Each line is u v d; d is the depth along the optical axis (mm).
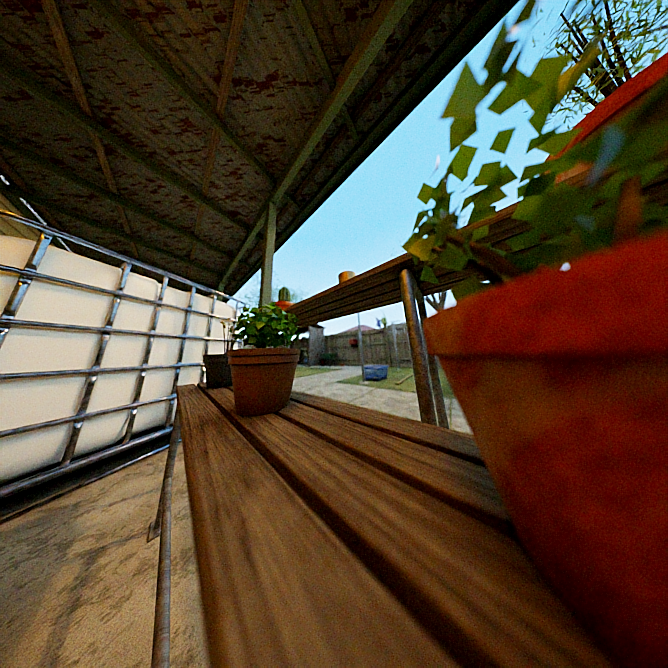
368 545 83
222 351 1293
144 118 1182
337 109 974
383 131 1197
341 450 163
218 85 1031
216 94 1062
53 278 613
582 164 218
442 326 85
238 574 72
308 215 1870
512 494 71
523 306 51
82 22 853
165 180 1584
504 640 54
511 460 66
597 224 103
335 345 7522
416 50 891
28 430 544
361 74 855
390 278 348
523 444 60
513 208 195
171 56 935
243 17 806
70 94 1084
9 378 524
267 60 942
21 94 1090
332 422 230
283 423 233
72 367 649
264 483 124
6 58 960
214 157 1363
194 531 100
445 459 144
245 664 51
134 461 771
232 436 199
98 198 1788
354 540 89
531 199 145
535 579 68
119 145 1254
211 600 66
